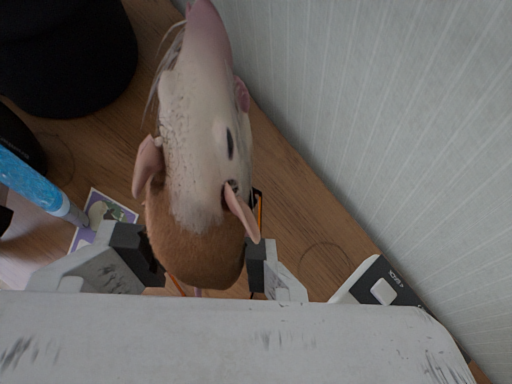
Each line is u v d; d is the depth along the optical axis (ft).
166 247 0.167
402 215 0.745
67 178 0.727
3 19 0.499
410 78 0.475
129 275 0.226
